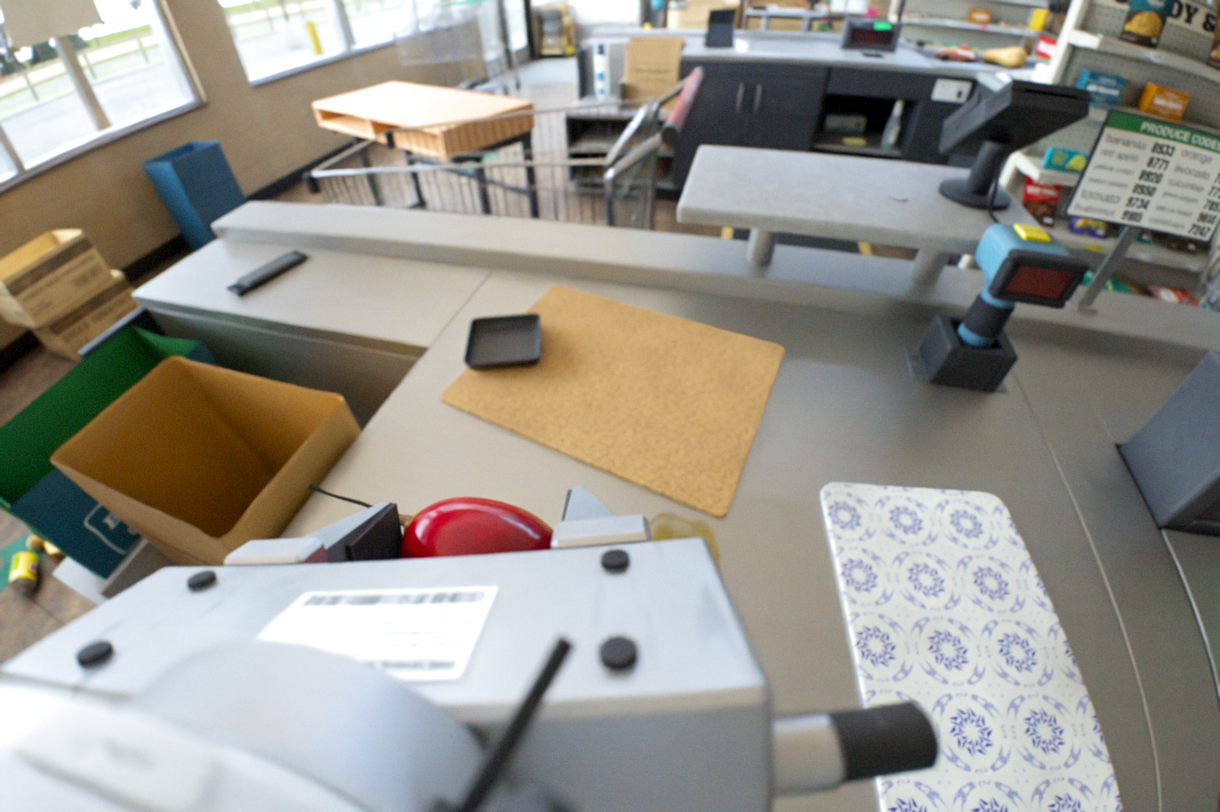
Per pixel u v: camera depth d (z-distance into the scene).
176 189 2.548
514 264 0.793
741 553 0.416
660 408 0.545
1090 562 0.379
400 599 0.086
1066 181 1.534
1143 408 0.505
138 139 2.529
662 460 0.491
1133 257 1.602
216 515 0.704
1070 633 0.339
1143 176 0.479
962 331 0.531
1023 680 0.317
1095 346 0.585
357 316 0.720
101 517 0.605
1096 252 1.821
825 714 0.067
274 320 0.728
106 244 2.479
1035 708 0.301
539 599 0.083
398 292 0.765
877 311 0.657
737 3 6.183
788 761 0.061
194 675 0.051
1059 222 1.760
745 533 0.430
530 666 0.066
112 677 0.066
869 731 0.063
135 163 2.543
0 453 0.599
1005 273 0.430
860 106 2.811
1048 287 0.425
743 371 0.584
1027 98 0.440
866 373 0.576
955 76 2.099
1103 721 0.288
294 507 0.479
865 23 2.339
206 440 0.672
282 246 0.921
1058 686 0.309
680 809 0.059
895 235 0.526
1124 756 0.267
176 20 2.558
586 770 0.059
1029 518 0.418
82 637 0.077
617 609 0.077
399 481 0.490
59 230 2.229
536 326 0.664
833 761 0.061
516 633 0.074
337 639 0.075
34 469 0.649
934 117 2.243
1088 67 1.437
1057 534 0.403
